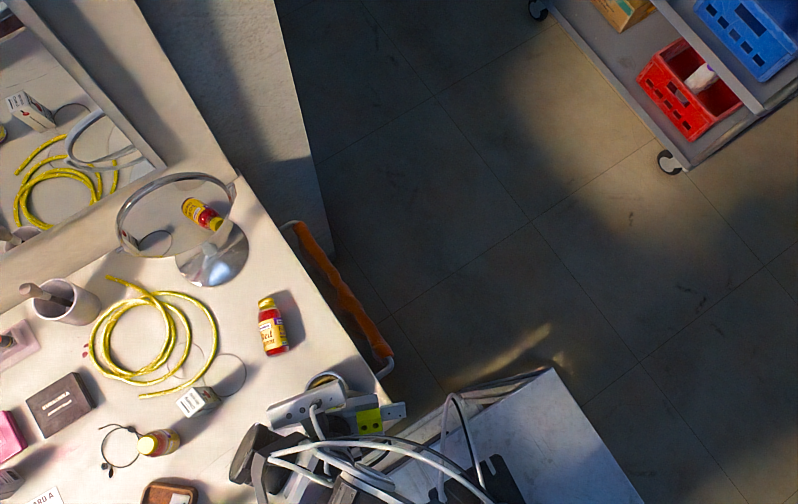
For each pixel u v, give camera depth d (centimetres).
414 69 209.5
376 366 179.7
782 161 206.5
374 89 206.5
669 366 184.1
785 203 201.9
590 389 180.9
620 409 179.7
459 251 191.3
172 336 88.3
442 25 215.3
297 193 123.3
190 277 91.0
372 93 206.0
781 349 187.4
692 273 193.1
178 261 91.6
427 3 217.6
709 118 175.3
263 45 75.3
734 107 175.6
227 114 83.5
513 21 217.3
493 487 83.4
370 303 185.1
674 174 198.4
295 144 103.8
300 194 124.7
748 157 206.2
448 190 197.1
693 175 203.2
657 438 177.8
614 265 192.6
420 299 186.2
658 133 189.9
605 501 84.5
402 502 48.8
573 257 192.7
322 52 209.6
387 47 211.5
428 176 198.2
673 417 179.8
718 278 193.1
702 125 179.8
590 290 189.8
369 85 206.8
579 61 213.9
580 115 207.6
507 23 216.9
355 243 190.3
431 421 161.5
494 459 84.4
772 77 155.7
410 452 52.4
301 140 103.9
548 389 88.6
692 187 201.9
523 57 213.2
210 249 90.1
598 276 191.3
